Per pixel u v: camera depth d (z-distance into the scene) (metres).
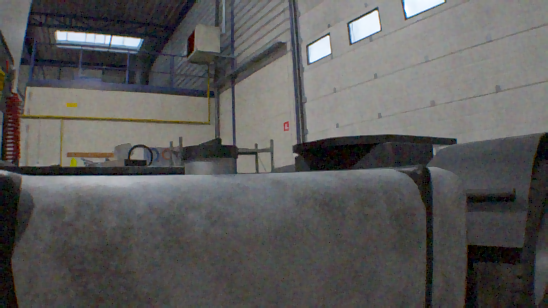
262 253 0.437
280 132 6.539
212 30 7.915
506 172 1.192
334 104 5.137
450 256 0.705
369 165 1.799
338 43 5.042
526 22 2.586
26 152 6.439
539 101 2.542
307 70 5.730
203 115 9.027
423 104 3.757
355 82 4.743
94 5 11.518
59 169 0.772
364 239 0.545
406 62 3.957
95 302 0.315
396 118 4.114
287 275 0.454
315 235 0.488
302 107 5.905
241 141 7.974
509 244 1.026
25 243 0.286
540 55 2.497
